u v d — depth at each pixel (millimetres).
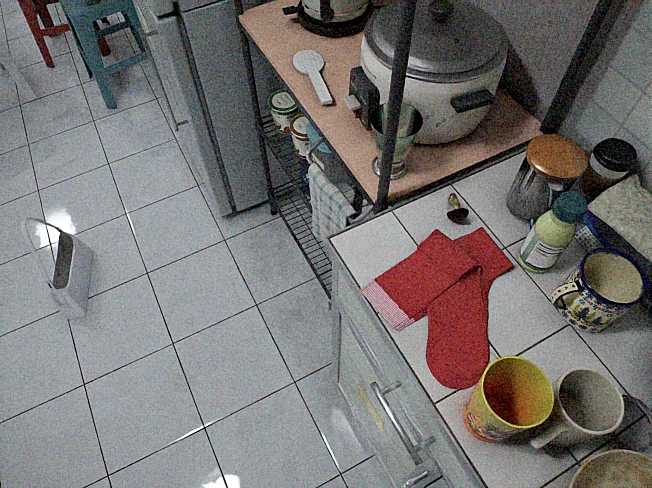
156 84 2267
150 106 2183
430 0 835
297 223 1807
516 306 713
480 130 915
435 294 713
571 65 784
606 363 662
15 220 1842
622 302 674
